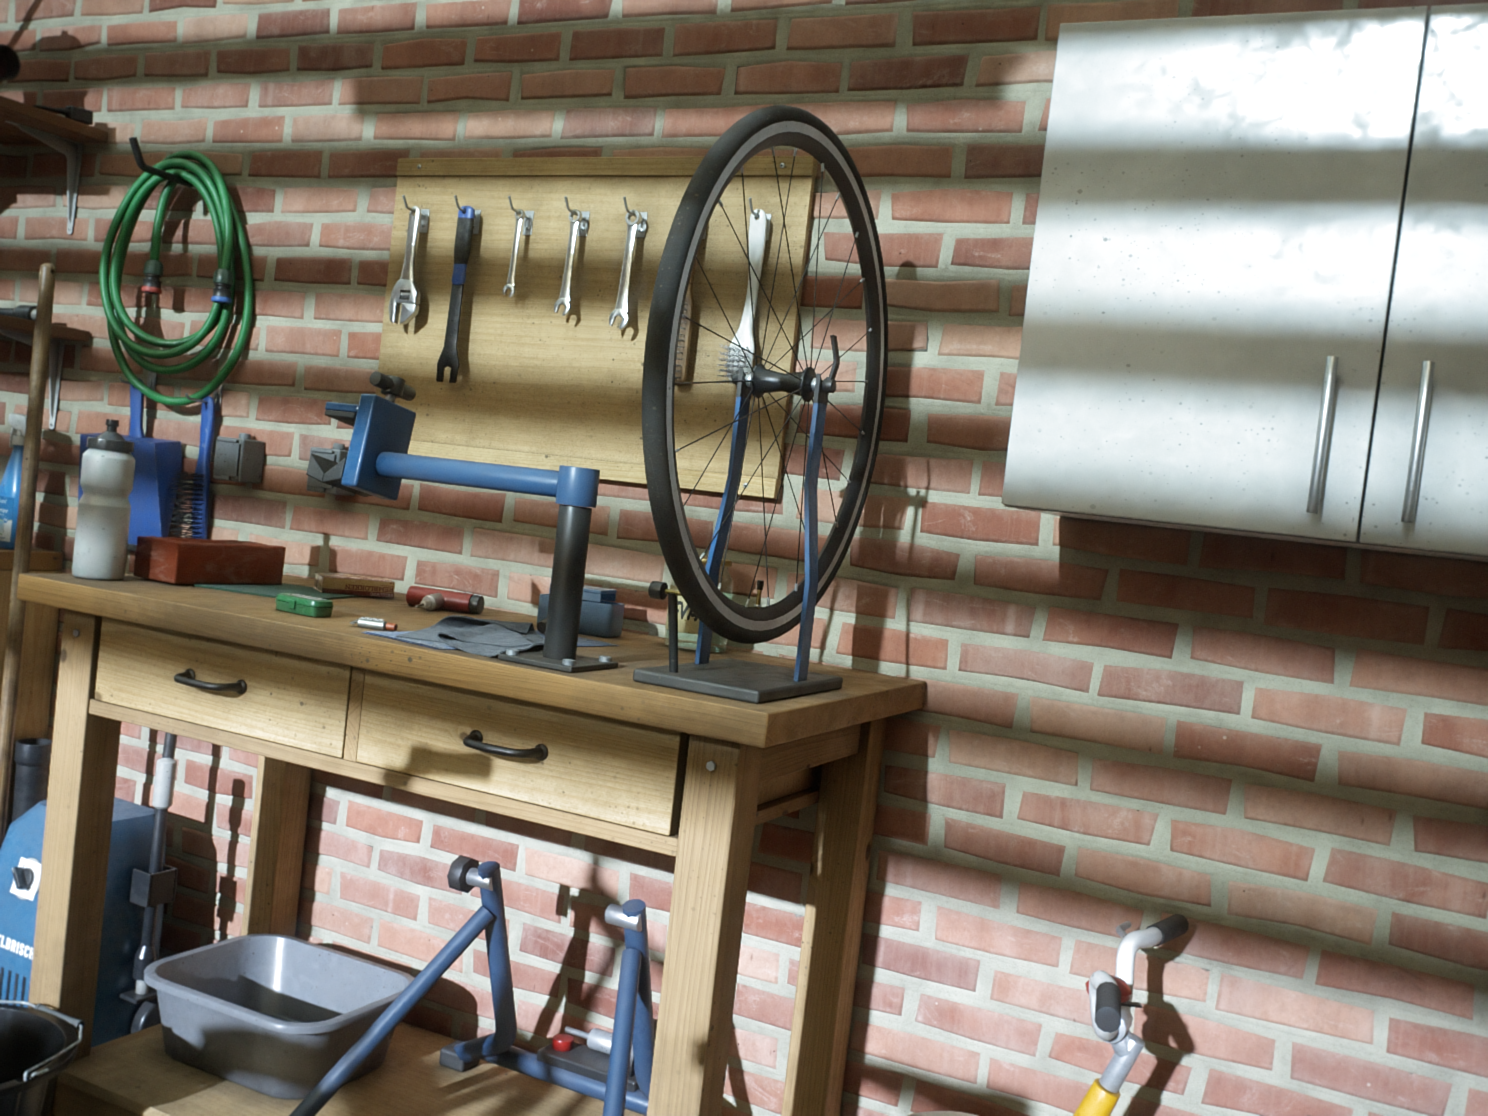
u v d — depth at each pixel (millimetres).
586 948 2303
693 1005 1639
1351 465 1522
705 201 1501
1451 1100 1747
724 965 1650
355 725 1872
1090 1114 1641
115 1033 2503
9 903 2457
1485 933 1730
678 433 2213
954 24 2041
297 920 2577
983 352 2015
